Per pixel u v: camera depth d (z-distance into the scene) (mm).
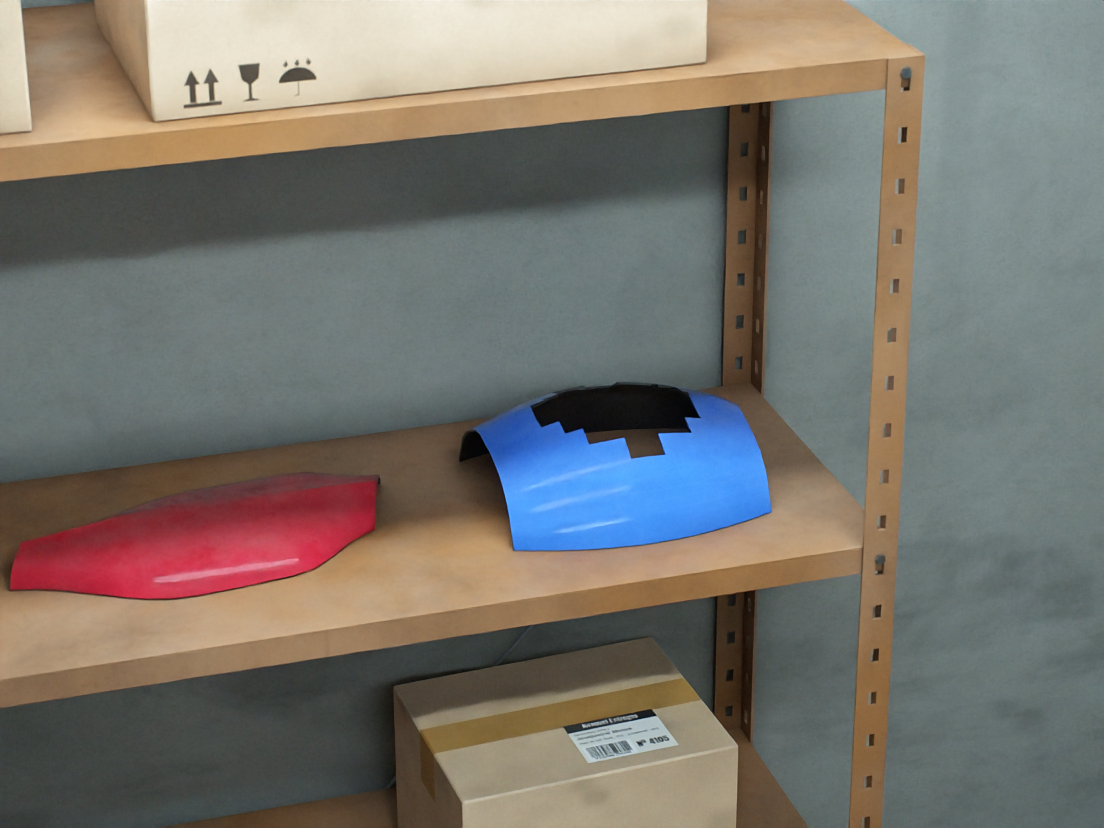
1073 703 3304
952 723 3259
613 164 2819
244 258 2737
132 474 2760
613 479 2612
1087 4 2911
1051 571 3210
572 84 2336
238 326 2766
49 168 2212
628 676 2871
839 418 3032
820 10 2536
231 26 2234
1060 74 2936
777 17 2516
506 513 2678
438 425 2864
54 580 2535
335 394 2830
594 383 2919
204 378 2778
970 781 3305
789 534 2635
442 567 2576
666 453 2634
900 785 3274
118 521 2584
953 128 2924
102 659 2420
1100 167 3000
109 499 2708
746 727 3128
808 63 2388
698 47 2378
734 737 3130
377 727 3015
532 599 2522
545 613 2533
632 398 2815
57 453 2763
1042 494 3160
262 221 2727
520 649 3029
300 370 2807
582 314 2880
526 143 2779
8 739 2881
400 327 2821
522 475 2618
